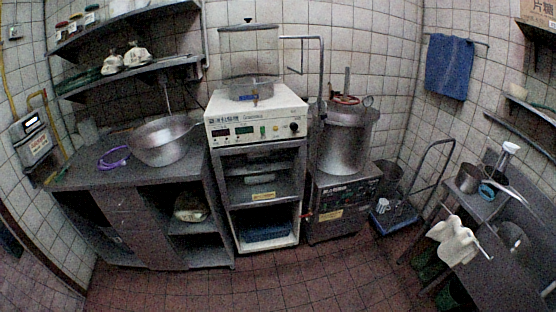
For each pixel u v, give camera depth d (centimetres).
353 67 118.0
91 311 61.8
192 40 91.8
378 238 128.7
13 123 37.8
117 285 87.2
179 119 86.9
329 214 109.3
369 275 104.1
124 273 97.2
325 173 105.6
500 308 24.7
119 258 97.1
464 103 90.6
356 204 110.6
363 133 91.3
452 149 91.4
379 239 127.8
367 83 125.9
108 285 84.7
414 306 77.3
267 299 96.0
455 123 101.0
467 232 53.1
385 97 134.1
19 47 32.8
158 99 103.4
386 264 108.7
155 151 62.4
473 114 84.7
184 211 88.5
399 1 96.6
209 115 69.3
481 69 70.9
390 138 155.7
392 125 149.0
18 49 32.5
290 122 77.2
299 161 86.5
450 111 104.0
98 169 67.6
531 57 33.1
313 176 89.1
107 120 99.7
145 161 65.7
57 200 60.8
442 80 99.5
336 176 103.0
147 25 80.3
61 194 65.0
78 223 74.4
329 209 106.9
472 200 58.5
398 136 156.8
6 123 33.6
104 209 67.1
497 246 38.1
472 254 49.1
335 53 111.3
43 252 48.7
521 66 41.8
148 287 93.0
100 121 98.4
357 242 128.3
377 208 134.9
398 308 79.5
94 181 60.1
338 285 101.3
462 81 82.6
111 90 91.7
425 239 119.2
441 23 89.8
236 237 109.1
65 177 60.5
